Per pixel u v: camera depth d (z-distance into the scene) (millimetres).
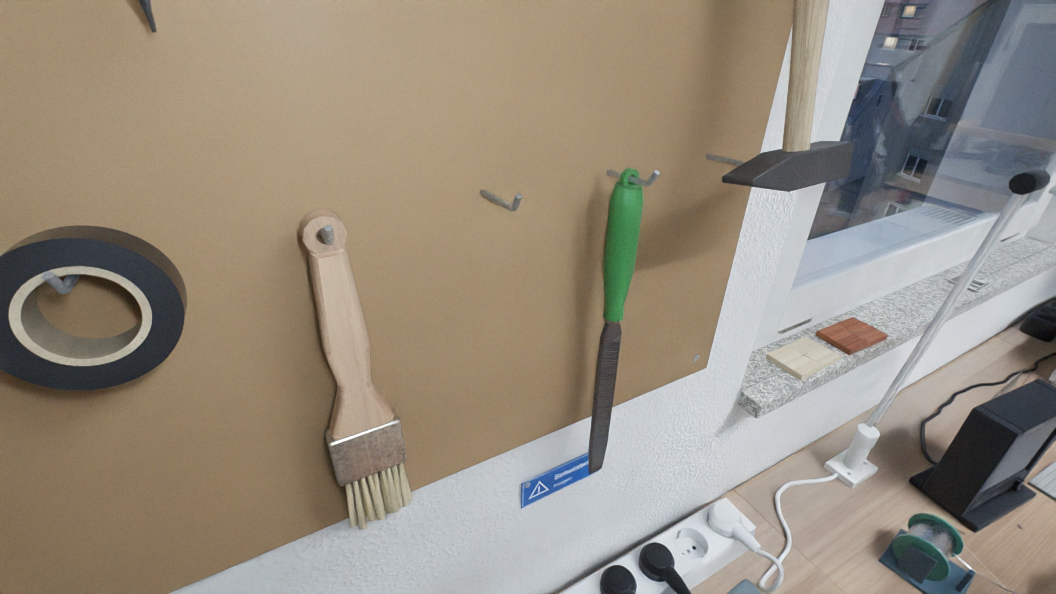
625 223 313
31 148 184
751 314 525
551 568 556
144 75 191
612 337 366
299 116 223
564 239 332
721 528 599
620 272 330
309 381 285
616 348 374
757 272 494
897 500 700
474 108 261
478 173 279
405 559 421
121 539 271
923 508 690
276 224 238
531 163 293
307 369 281
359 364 264
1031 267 892
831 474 737
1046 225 986
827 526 663
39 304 206
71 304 212
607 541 595
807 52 292
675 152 347
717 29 317
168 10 186
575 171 312
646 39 294
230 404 267
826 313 718
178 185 212
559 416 416
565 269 345
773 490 710
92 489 251
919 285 825
